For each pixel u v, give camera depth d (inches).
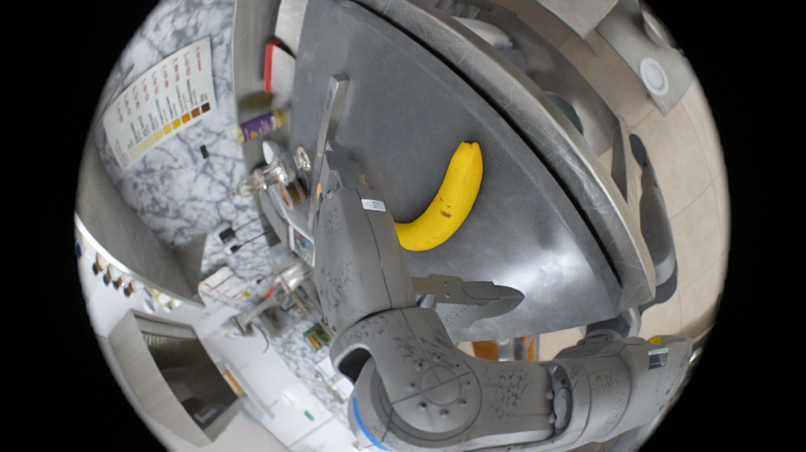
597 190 6.05
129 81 5.86
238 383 71.43
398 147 9.47
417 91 7.45
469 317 5.85
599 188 5.97
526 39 23.50
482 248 8.94
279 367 89.05
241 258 46.32
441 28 6.84
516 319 9.35
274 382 84.97
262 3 10.51
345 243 4.66
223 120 19.03
